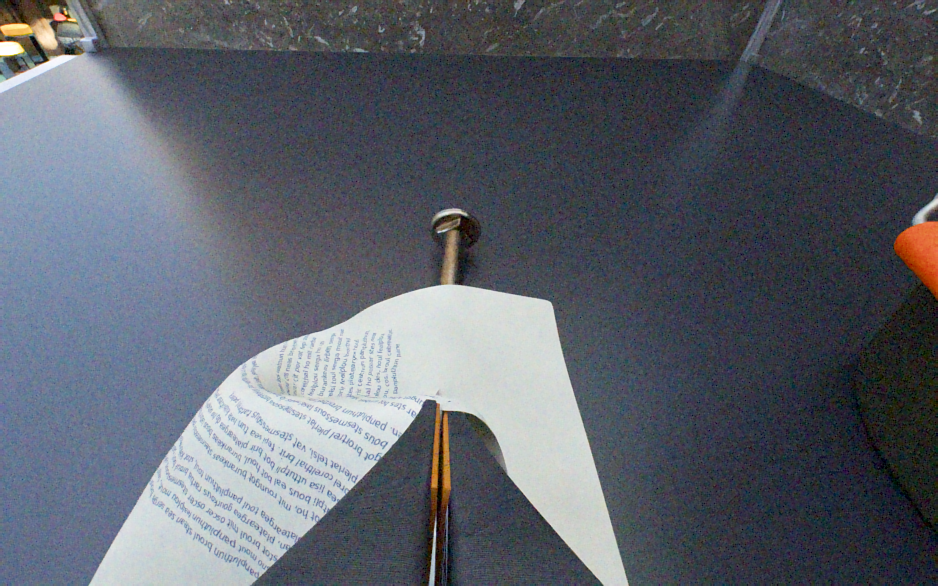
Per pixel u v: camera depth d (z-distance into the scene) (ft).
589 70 2.446
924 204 1.407
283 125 1.602
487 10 2.420
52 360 0.756
